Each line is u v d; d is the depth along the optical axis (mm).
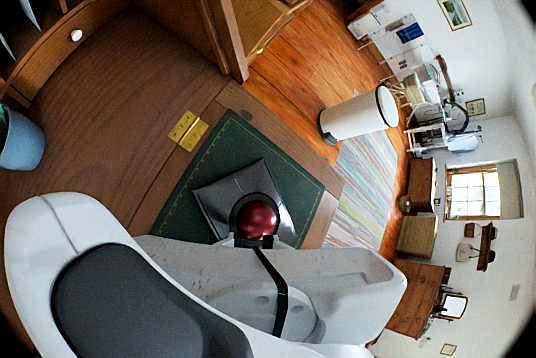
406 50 2031
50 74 115
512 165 1039
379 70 2516
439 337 904
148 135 206
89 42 150
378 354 1417
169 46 222
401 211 2377
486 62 1038
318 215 341
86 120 160
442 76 1920
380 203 1944
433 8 1132
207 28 188
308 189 331
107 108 176
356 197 1659
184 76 234
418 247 1894
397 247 2190
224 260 108
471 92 1661
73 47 130
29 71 70
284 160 309
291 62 1396
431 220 1930
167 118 220
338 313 62
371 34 2117
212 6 163
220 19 179
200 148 240
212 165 247
